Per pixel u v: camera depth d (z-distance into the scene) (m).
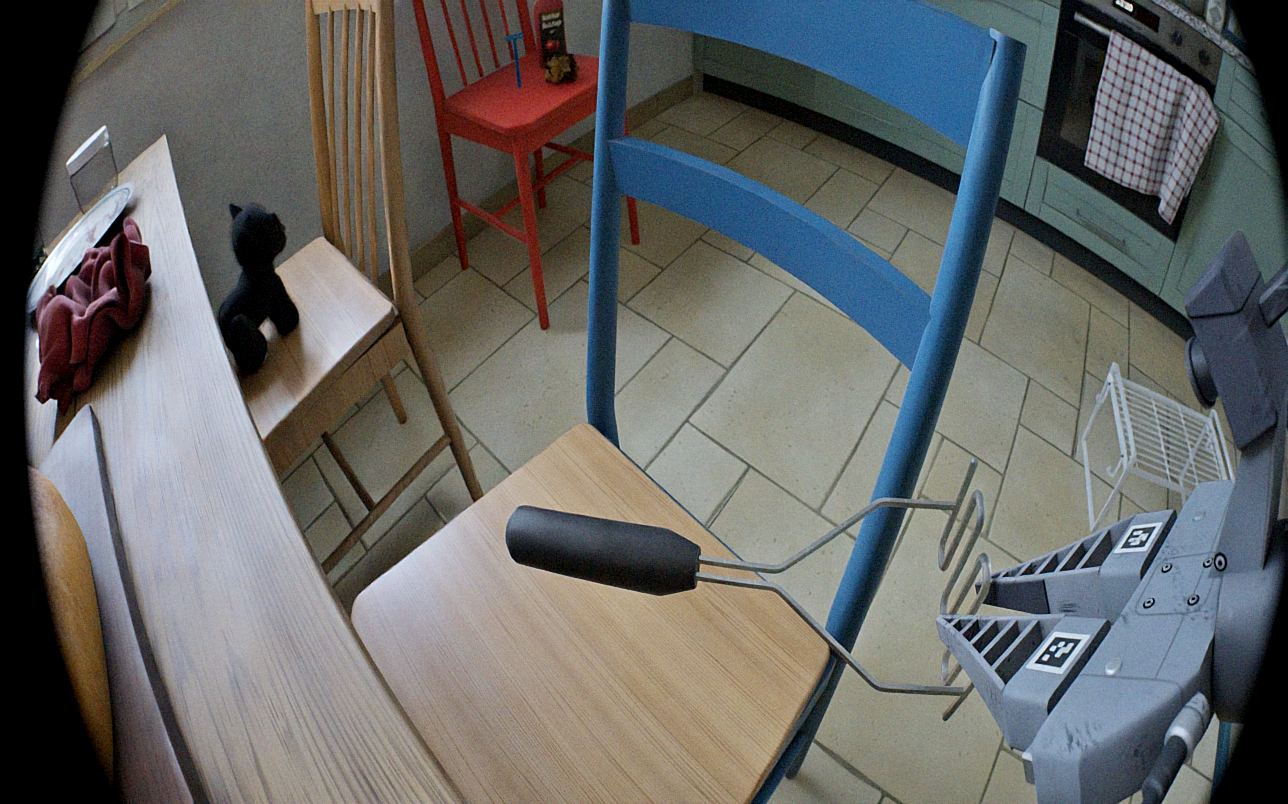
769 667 0.499
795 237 0.456
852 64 0.377
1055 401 1.311
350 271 0.925
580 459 0.657
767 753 0.449
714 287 1.630
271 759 0.171
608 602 0.547
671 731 0.466
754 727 0.464
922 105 0.343
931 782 0.799
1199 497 0.145
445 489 1.226
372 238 0.859
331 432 1.337
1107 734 0.101
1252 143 0.941
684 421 1.332
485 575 0.565
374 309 0.850
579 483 0.636
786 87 2.192
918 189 1.986
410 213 1.629
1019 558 1.046
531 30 1.594
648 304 1.593
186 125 0.951
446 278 1.719
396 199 0.779
